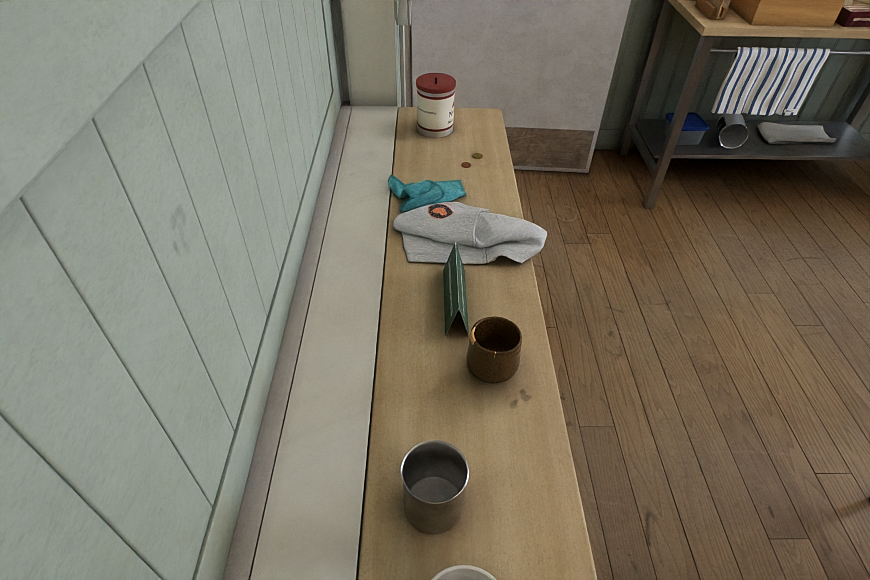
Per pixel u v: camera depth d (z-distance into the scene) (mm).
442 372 837
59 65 306
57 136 305
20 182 277
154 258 467
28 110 282
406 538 659
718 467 1712
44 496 333
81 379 369
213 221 596
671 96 2886
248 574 626
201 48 562
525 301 950
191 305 541
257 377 743
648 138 2788
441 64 2541
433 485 705
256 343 750
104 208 394
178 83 510
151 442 464
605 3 2321
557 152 2824
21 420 314
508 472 722
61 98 308
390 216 1115
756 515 1606
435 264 1013
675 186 2839
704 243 2508
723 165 2997
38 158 290
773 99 2298
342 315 916
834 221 2651
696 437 1787
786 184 2876
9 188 270
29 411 320
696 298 2249
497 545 655
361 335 885
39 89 290
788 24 2094
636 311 2189
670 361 2010
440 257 1021
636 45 2698
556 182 2841
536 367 848
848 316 2195
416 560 641
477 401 801
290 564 634
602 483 1666
